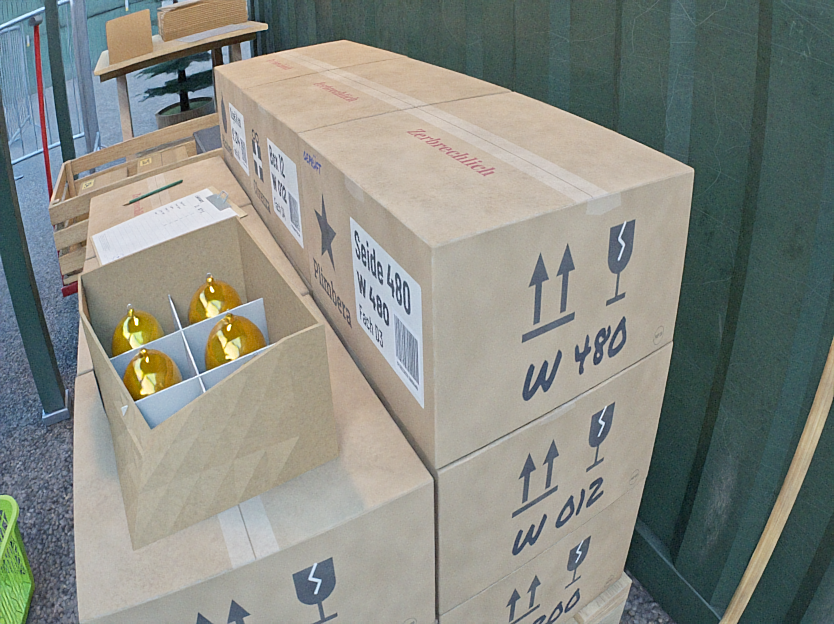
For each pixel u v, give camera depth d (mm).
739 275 755
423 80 1025
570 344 620
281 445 565
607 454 739
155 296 734
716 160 761
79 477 575
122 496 555
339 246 715
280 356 531
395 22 1537
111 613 442
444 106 862
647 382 731
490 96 910
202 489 539
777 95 612
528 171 623
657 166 639
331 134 770
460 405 568
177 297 753
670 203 632
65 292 1832
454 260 504
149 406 573
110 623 445
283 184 920
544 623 834
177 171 1423
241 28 2234
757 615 803
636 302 658
